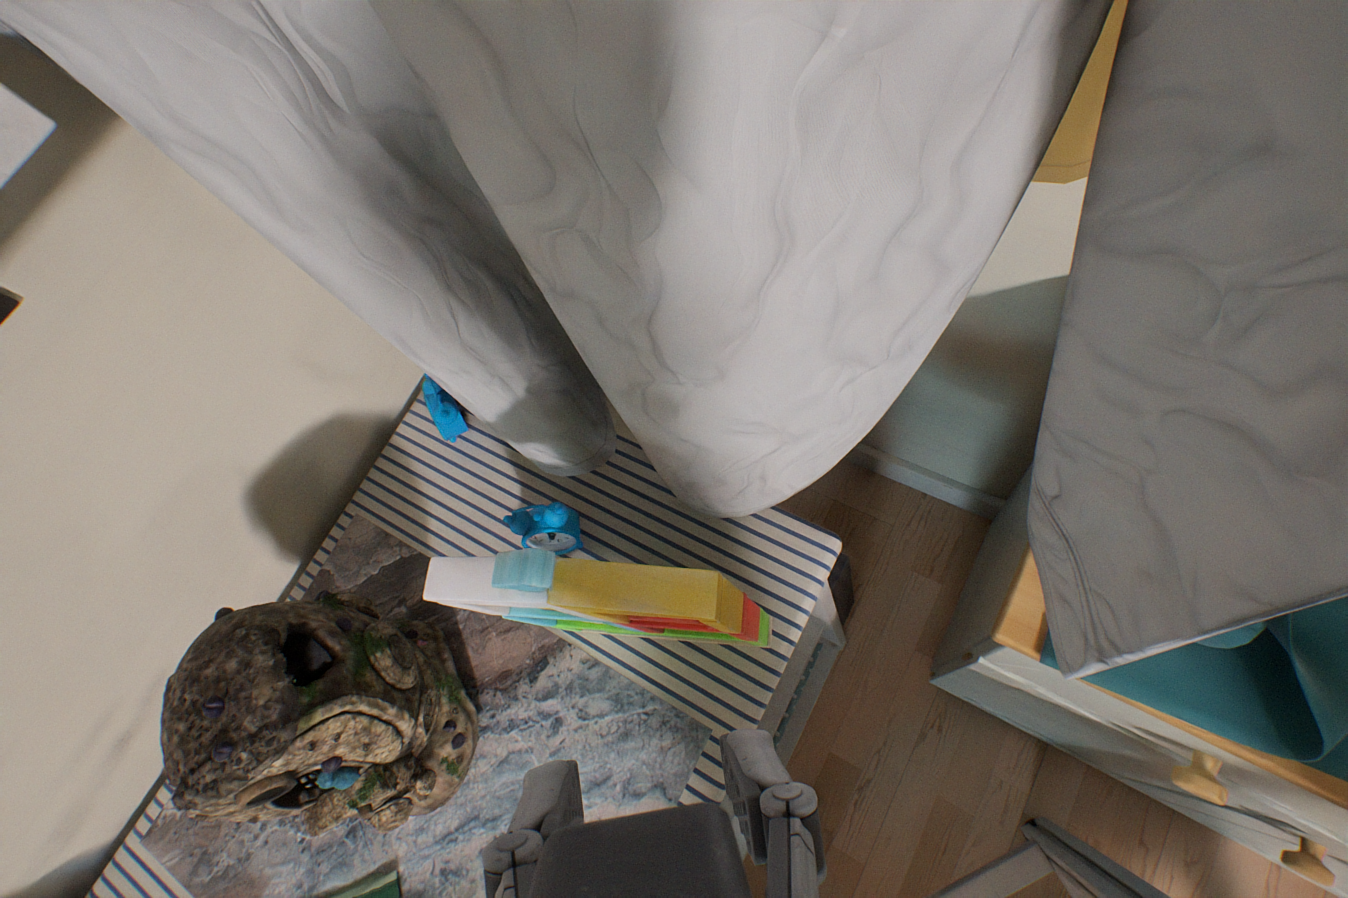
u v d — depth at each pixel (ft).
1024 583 1.601
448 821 1.531
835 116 0.480
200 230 1.400
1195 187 0.495
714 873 0.227
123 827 1.789
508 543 1.738
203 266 1.430
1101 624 0.890
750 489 1.242
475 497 1.808
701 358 0.744
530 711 1.573
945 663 3.156
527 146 0.475
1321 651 1.342
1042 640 1.551
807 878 0.392
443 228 1.043
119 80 0.698
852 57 0.443
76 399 1.331
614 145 0.462
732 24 0.397
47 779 1.575
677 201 0.516
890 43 0.443
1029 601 1.585
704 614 0.955
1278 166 0.442
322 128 0.837
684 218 0.534
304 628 1.280
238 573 1.780
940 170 0.554
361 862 1.546
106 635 1.555
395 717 1.288
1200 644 1.460
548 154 0.476
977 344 2.596
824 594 2.209
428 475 1.867
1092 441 0.812
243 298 1.524
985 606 2.434
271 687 1.162
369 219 0.919
